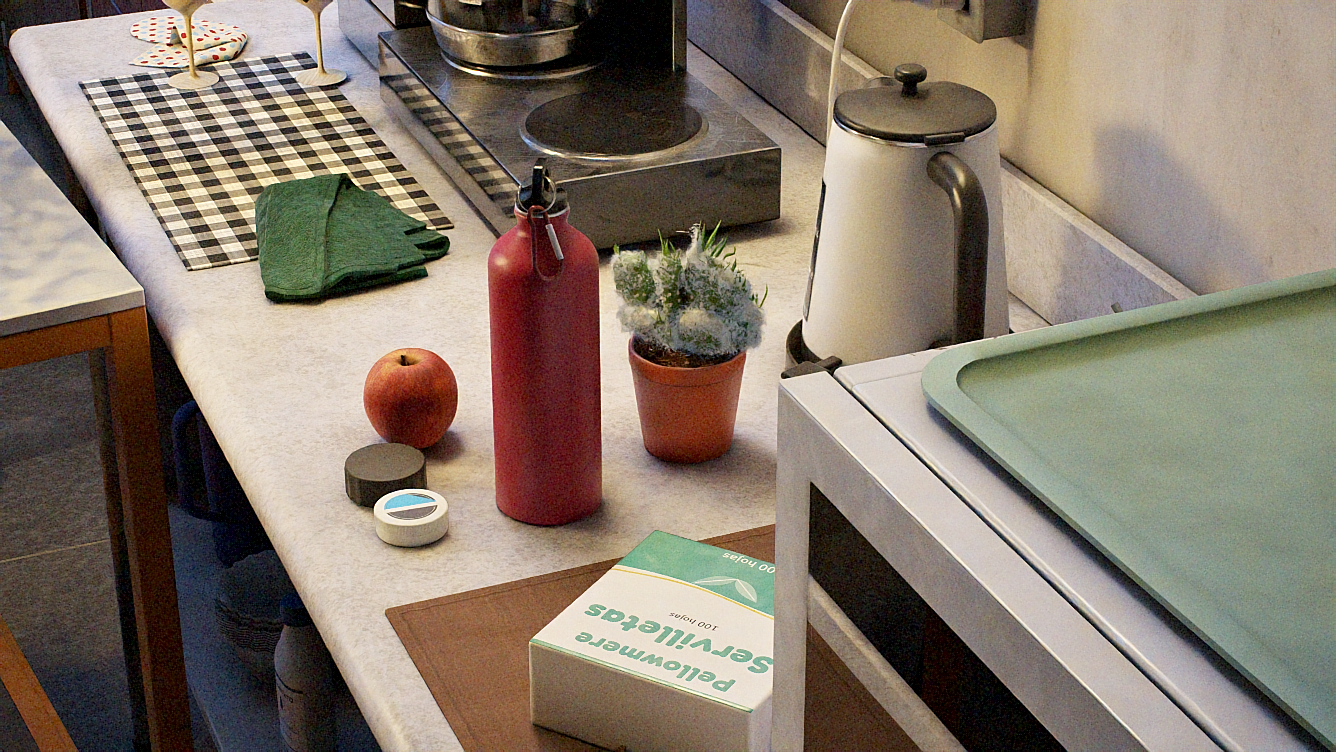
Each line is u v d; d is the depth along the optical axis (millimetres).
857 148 1779
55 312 1948
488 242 2127
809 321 1864
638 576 1525
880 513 1153
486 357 1932
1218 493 1127
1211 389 1218
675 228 2110
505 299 1632
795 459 1237
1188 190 1789
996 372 1230
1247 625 1027
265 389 1885
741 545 1675
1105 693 996
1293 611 1039
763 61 2413
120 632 3233
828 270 1828
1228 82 1719
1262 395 1213
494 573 1647
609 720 1454
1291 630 1026
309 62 2523
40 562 3390
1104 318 1272
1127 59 1834
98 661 3173
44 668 3159
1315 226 1654
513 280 1622
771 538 1683
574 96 2212
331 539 1687
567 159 2093
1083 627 1039
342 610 1609
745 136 2138
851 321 1821
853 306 1816
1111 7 1842
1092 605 1051
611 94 2216
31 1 4449
